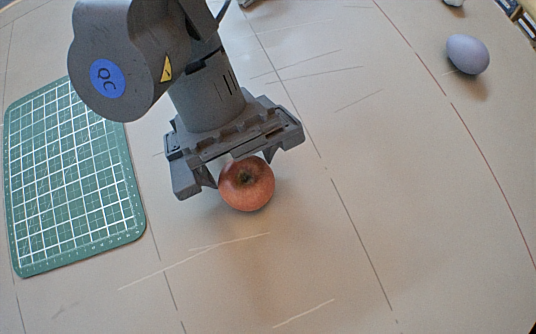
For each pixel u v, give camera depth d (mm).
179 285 332
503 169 372
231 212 363
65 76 444
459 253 334
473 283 318
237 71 437
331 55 445
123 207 363
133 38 136
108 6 127
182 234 354
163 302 325
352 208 361
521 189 359
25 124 413
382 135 395
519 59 448
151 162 388
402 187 368
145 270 338
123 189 372
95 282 332
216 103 231
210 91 225
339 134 397
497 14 492
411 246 341
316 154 387
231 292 329
